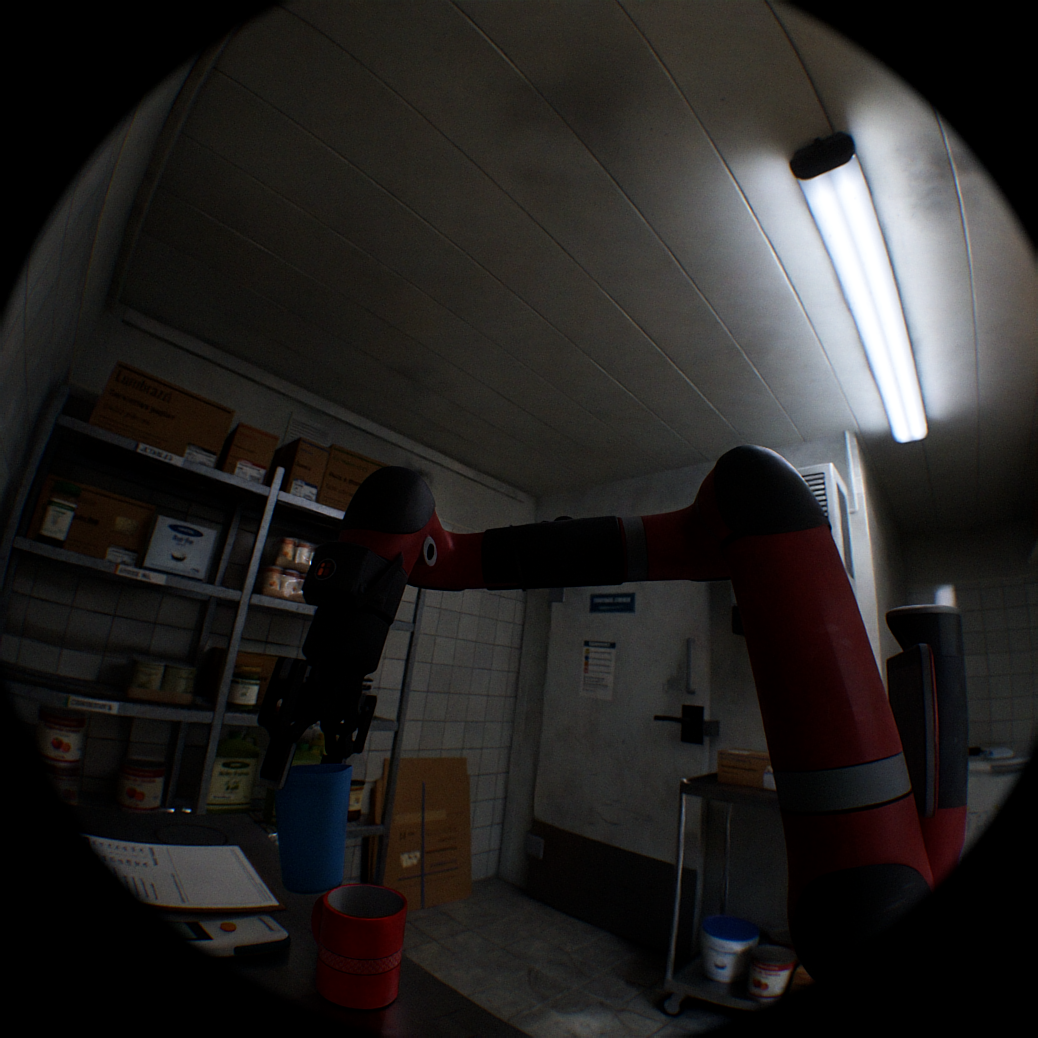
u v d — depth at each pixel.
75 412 1.626
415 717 2.517
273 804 1.590
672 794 2.140
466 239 1.422
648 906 2.019
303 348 2.024
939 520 3.107
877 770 0.326
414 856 2.235
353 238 1.444
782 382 1.917
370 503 0.514
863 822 0.313
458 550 0.650
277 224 1.401
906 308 1.442
